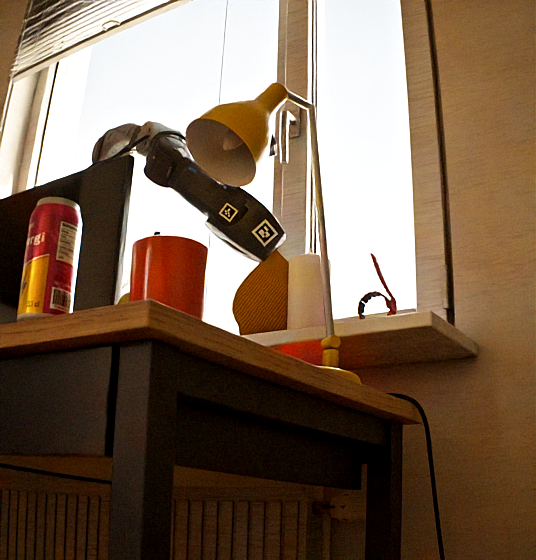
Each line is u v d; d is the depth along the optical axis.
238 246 1.302
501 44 1.388
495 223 1.304
